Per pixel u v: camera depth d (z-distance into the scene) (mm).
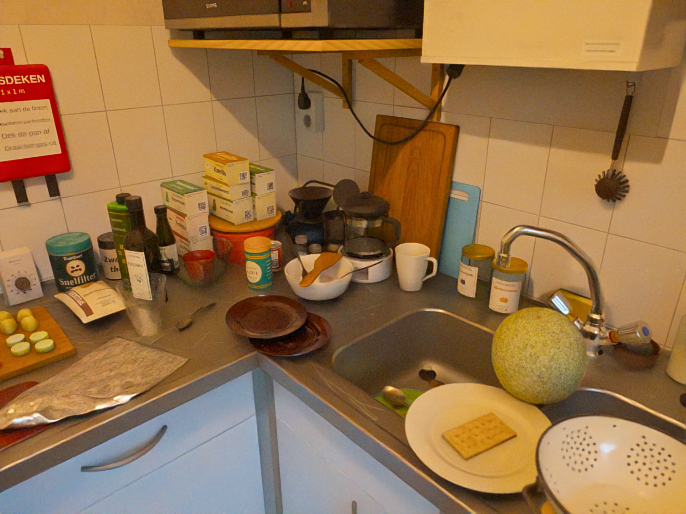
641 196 965
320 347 1039
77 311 1111
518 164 1135
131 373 961
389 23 988
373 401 885
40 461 782
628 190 979
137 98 1328
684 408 864
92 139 1284
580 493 644
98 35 1224
